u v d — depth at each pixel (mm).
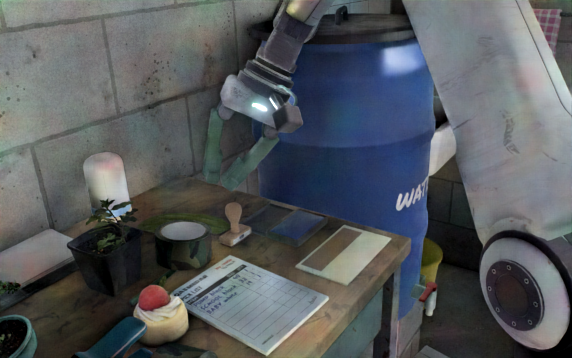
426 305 1375
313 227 946
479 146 327
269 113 612
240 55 1372
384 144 1131
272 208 1056
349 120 1109
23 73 893
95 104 1030
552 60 309
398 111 1126
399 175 1189
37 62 911
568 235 293
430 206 2311
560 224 301
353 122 1110
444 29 340
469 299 2101
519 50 302
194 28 1214
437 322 1979
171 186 1195
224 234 934
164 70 1163
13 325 671
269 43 590
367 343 846
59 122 971
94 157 956
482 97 320
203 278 824
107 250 787
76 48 970
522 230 301
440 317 2006
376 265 846
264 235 951
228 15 1302
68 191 1017
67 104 978
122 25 1046
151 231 982
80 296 801
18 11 863
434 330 1937
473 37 317
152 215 1058
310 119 1129
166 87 1179
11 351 623
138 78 1107
